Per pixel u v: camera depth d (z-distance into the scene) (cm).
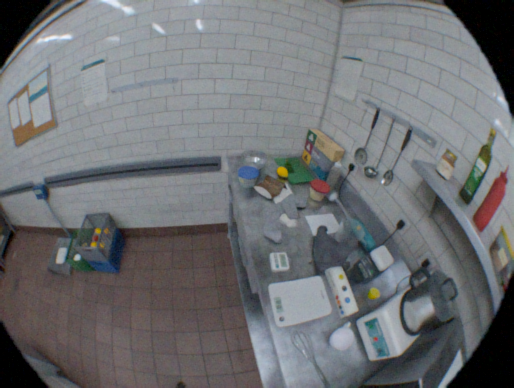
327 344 41.8
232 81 93.0
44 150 74.3
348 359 35.5
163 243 165.7
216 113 105.3
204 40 71.5
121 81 73.4
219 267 155.1
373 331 35.7
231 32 70.8
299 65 90.7
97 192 119.3
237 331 111.5
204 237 178.5
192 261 156.2
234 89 96.8
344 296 52.4
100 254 107.8
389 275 62.0
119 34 51.2
